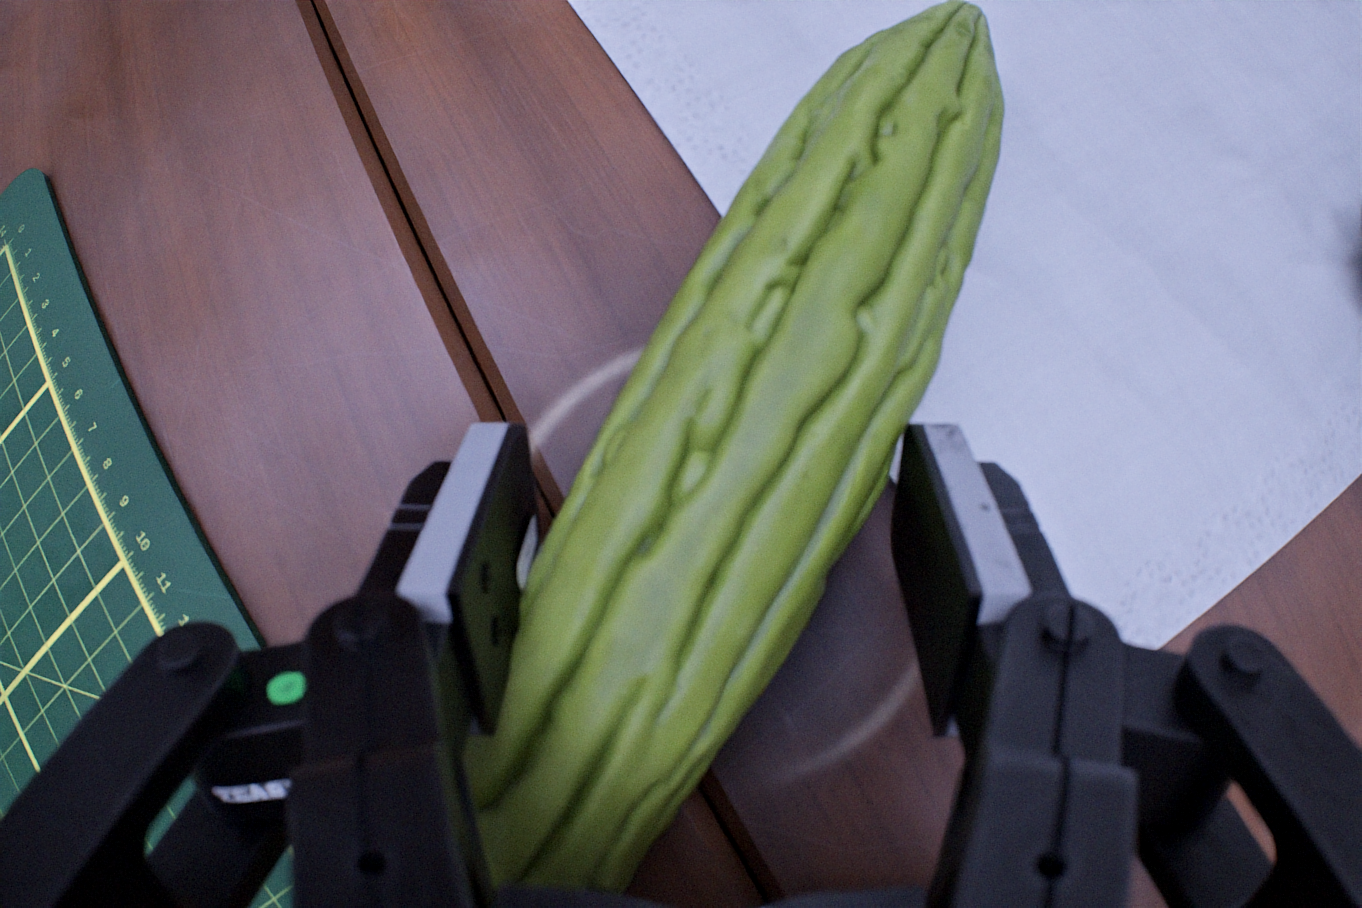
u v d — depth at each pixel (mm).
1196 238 143
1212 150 146
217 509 152
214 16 182
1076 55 153
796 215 109
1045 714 68
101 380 157
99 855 56
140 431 153
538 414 149
